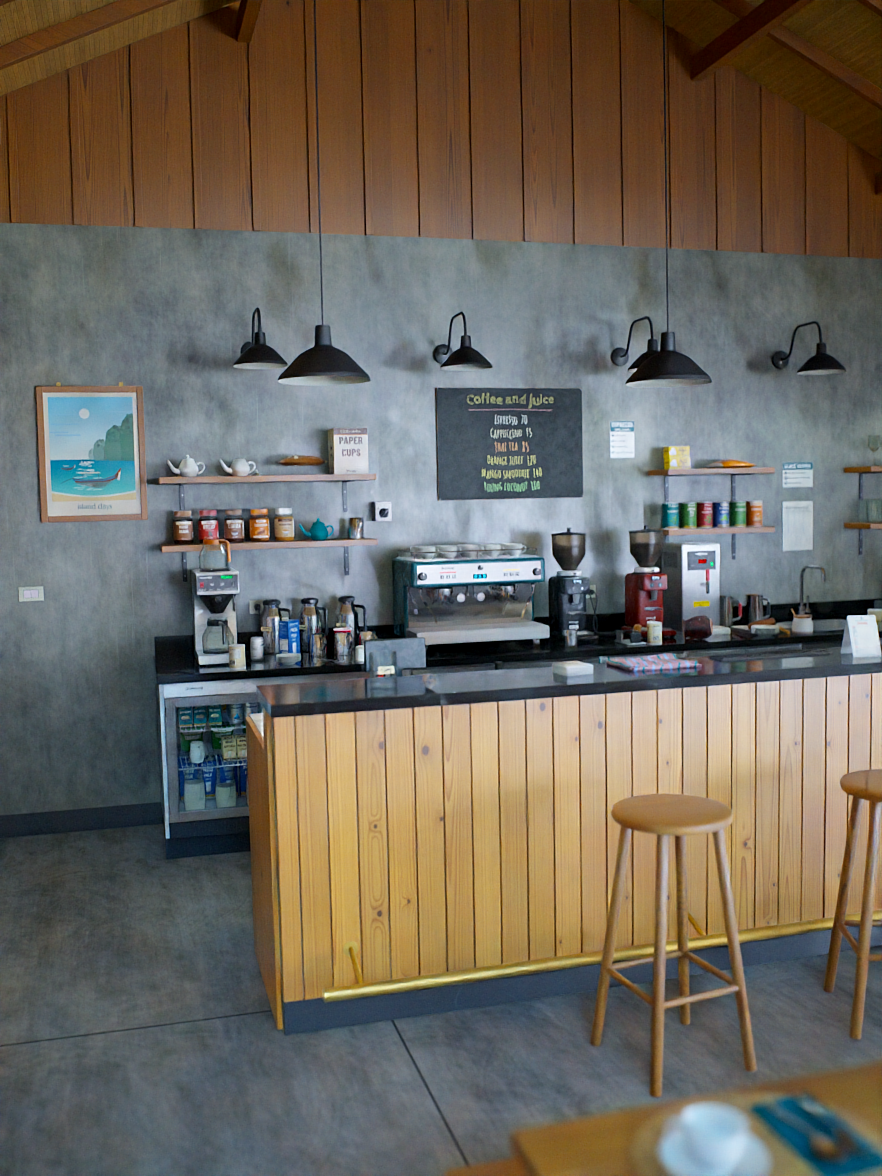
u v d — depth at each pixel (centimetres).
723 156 649.1
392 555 612.5
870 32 568.4
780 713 392.5
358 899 356.2
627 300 639.1
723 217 651.6
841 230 673.0
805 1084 176.2
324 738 349.7
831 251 672.1
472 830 365.4
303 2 580.0
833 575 687.1
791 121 659.4
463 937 366.4
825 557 684.8
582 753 373.3
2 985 392.5
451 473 616.7
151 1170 281.1
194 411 579.6
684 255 646.6
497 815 366.8
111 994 384.4
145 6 505.7
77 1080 326.4
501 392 621.2
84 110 555.3
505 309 620.2
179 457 579.1
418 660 395.0
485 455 621.2
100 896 481.5
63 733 572.8
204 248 575.4
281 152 582.3
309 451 596.7
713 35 626.4
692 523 637.4
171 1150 289.9
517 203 618.0
